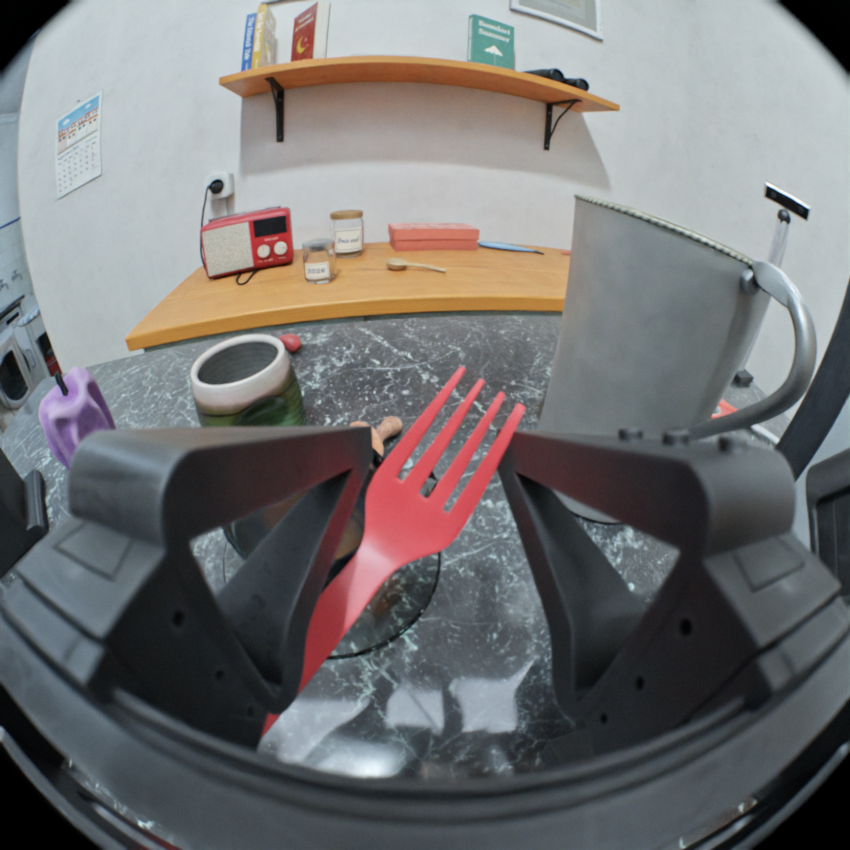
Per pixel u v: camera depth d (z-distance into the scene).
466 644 0.176
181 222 0.689
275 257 0.659
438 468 0.283
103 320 0.767
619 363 0.169
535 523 0.071
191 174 0.615
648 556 0.215
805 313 0.071
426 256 0.737
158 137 0.506
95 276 0.674
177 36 0.303
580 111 0.651
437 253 0.763
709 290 0.117
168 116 0.477
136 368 0.393
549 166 0.787
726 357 0.136
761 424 0.344
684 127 0.672
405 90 0.606
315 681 0.152
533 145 0.742
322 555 0.067
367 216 0.817
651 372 0.158
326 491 0.079
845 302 0.095
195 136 0.549
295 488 0.055
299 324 0.547
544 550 0.065
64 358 0.778
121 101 0.371
